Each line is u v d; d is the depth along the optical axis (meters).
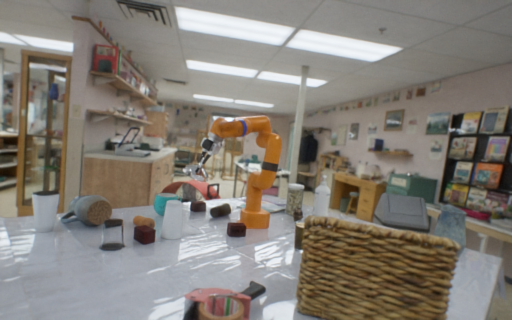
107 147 3.321
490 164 3.113
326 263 0.692
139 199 2.784
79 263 0.866
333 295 0.694
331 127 7.225
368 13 2.319
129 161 2.733
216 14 2.652
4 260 0.833
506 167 2.977
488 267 1.199
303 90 4.037
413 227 2.253
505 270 2.907
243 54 3.788
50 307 0.645
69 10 2.900
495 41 2.579
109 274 0.821
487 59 3.032
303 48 3.323
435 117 3.955
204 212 1.621
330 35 2.859
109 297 0.709
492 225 2.767
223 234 1.279
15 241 0.968
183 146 9.713
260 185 1.339
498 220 2.811
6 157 4.745
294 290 0.843
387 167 4.916
